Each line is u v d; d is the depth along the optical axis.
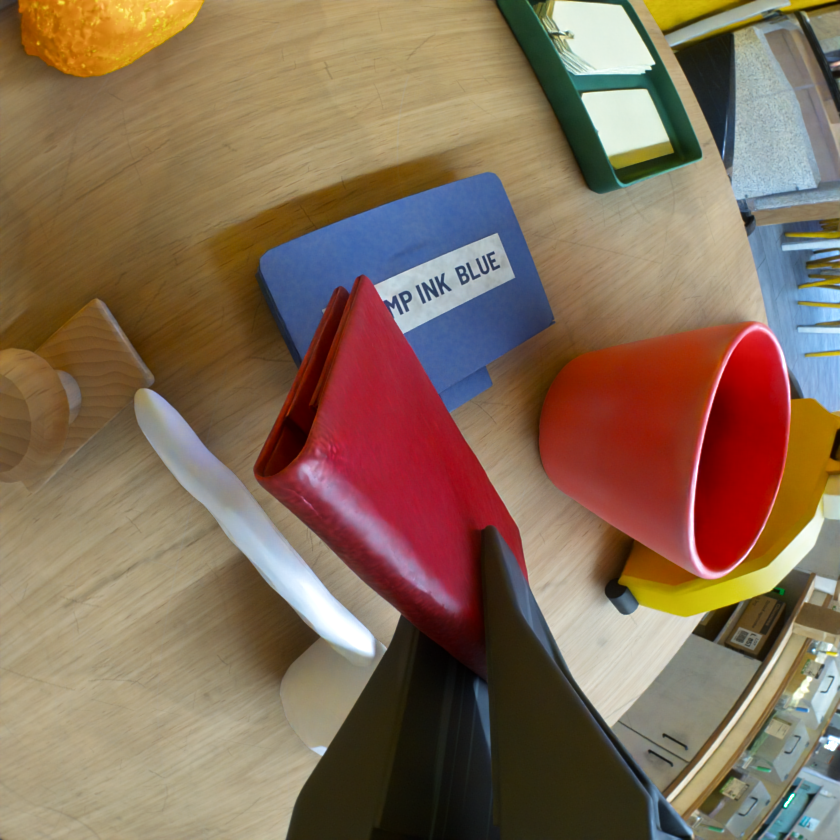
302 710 0.140
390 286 0.164
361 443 0.068
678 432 0.137
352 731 0.069
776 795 0.911
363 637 0.147
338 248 0.155
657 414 0.148
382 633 0.189
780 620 1.506
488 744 0.087
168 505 0.145
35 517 0.119
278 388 0.163
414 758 0.065
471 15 0.189
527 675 0.065
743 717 1.193
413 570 0.068
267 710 0.164
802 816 2.068
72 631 0.124
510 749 0.054
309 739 0.132
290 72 0.152
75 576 0.126
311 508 0.057
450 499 0.098
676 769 1.083
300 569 0.135
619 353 0.191
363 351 0.087
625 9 0.230
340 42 0.160
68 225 0.120
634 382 0.166
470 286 0.180
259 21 0.142
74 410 0.110
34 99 0.103
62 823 0.101
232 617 0.157
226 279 0.151
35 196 0.111
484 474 0.142
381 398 0.085
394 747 0.063
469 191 0.178
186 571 0.148
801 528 0.185
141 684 0.137
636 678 0.302
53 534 0.123
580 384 0.198
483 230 0.182
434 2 0.179
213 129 0.142
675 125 0.263
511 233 0.189
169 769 0.139
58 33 0.071
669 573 0.224
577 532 0.242
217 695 0.153
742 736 1.119
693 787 1.043
